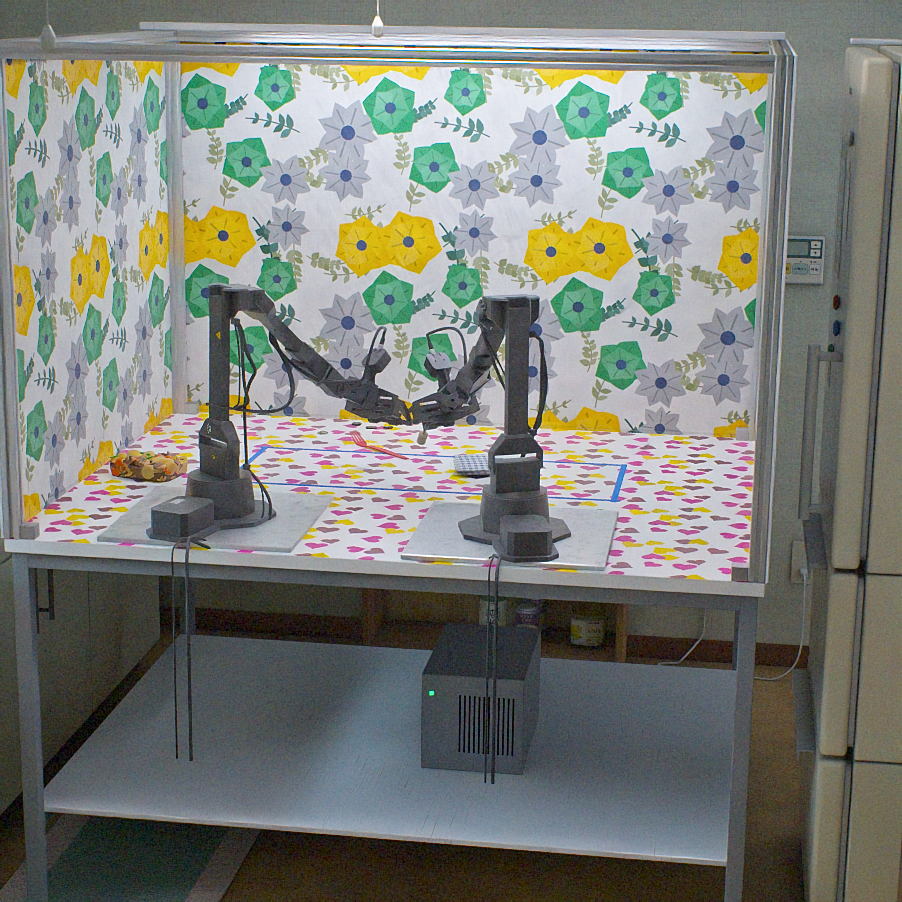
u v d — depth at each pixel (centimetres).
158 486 389.0
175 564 352.4
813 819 354.4
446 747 390.5
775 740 467.9
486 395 448.6
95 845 405.0
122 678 479.1
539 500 354.5
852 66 347.7
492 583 343.6
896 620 340.4
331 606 535.7
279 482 397.5
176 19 503.1
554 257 438.4
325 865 398.9
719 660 521.0
